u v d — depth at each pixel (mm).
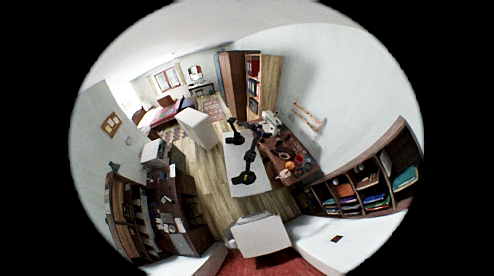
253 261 478
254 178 1172
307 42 426
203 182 1744
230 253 764
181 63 2475
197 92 4010
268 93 1349
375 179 242
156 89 2824
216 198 1552
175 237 535
